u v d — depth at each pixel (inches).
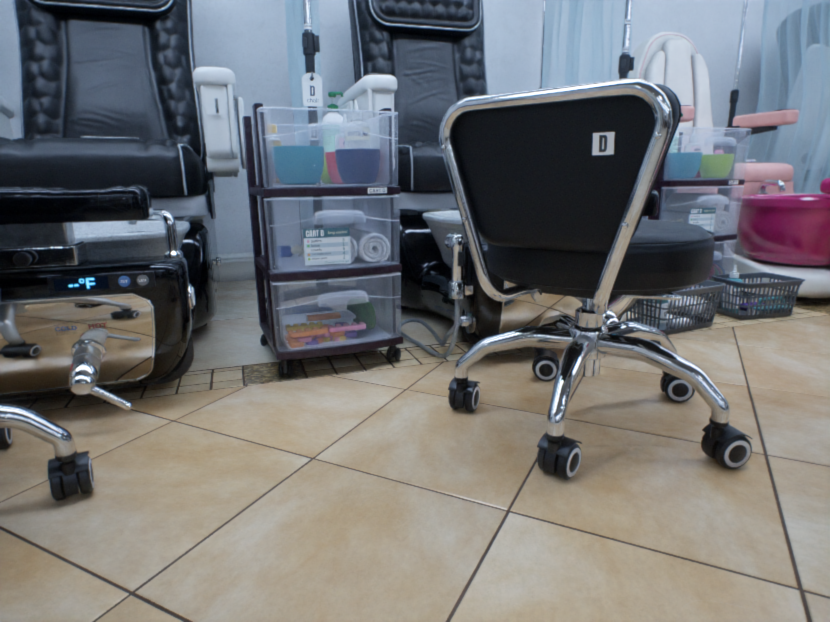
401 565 26.69
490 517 30.38
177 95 75.50
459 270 50.90
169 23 75.63
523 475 34.63
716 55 126.81
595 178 28.84
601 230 29.45
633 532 28.92
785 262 80.98
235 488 33.60
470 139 32.60
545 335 40.50
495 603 24.22
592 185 29.04
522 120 30.32
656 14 119.60
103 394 40.12
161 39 75.21
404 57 85.67
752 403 45.19
